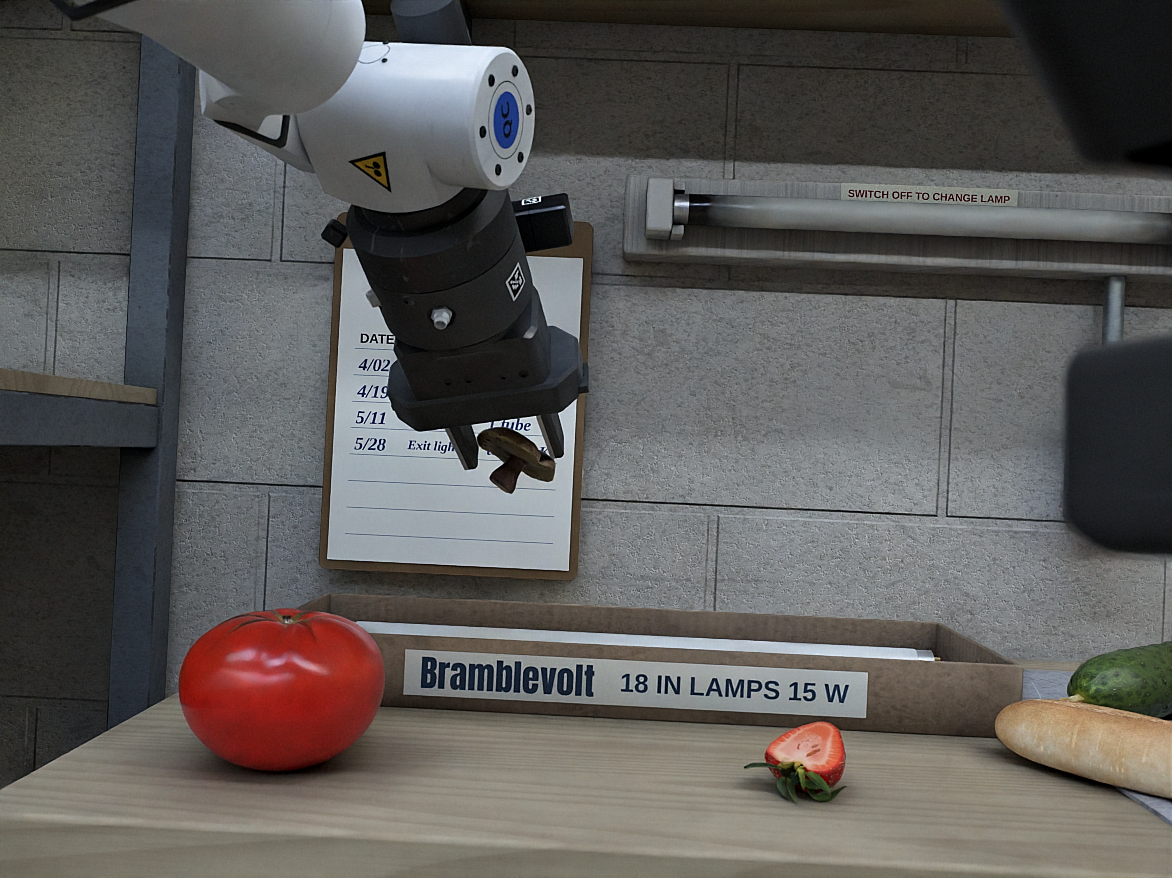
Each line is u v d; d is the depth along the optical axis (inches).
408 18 20.91
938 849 18.30
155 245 36.35
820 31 38.26
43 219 38.85
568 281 37.37
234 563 38.56
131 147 38.80
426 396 25.46
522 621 32.82
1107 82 4.99
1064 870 17.64
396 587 38.41
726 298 38.24
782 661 26.13
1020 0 5.18
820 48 38.25
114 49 38.85
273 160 38.67
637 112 38.38
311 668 19.88
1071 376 6.08
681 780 21.52
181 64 36.50
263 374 38.60
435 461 37.29
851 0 35.53
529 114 20.85
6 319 38.84
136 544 36.26
